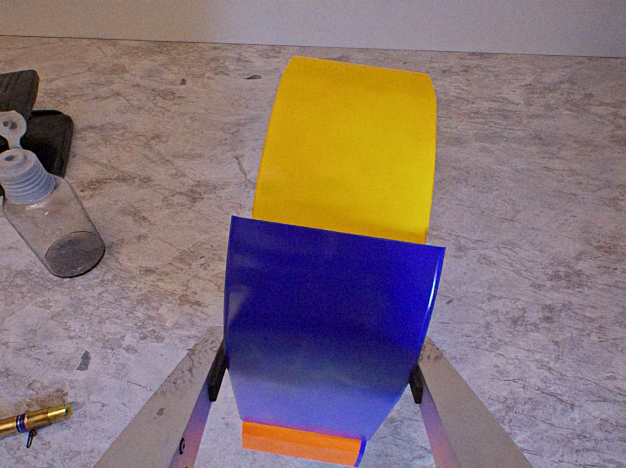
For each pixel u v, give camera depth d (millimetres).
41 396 327
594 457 311
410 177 122
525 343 362
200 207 444
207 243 416
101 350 350
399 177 122
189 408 116
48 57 602
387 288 118
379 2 586
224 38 629
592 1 579
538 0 579
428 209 120
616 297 391
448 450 106
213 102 550
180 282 390
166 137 507
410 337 123
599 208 456
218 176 471
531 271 406
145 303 376
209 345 147
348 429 178
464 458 100
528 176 483
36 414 308
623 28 605
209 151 495
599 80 601
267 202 121
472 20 601
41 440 308
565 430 321
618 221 446
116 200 446
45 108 534
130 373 339
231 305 124
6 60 595
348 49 634
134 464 97
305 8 594
